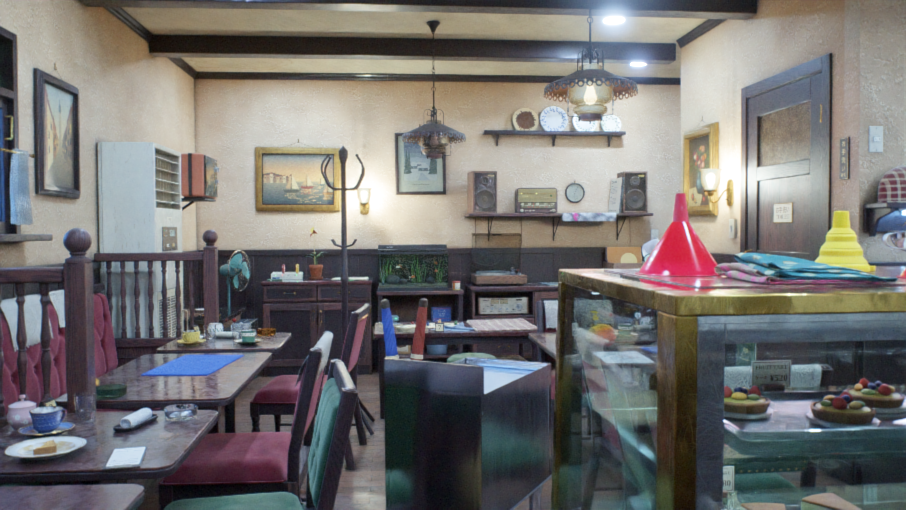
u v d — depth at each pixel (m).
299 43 5.385
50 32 3.728
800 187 3.964
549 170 6.863
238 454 2.705
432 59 5.569
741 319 0.714
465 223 6.812
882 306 0.724
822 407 0.911
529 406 2.296
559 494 1.233
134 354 4.268
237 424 4.720
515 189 6.841
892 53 3.444
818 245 3.783
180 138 6.111
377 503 3.337
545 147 6.852
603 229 6.926
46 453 1.895
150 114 5.330
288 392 3.820
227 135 6.599
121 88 4.743
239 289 6.648
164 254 4.246
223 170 6.606
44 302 2.428
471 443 2.006
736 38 4.654
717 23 4.897
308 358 2.591
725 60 4.811
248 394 5.597
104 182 4.319
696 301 0.707
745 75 4.544
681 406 0.709
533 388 2.324
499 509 2.102
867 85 3.439
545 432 2.425
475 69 6.524
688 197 5.394
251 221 6.643
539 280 6.883
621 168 6.921
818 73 3.781
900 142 3.463
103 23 4.438
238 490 2.587
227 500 2.236
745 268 0.879
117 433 2.127
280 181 6.640
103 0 4.070
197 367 3.150
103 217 4.325
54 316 3.489
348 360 3.787
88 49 4.212
